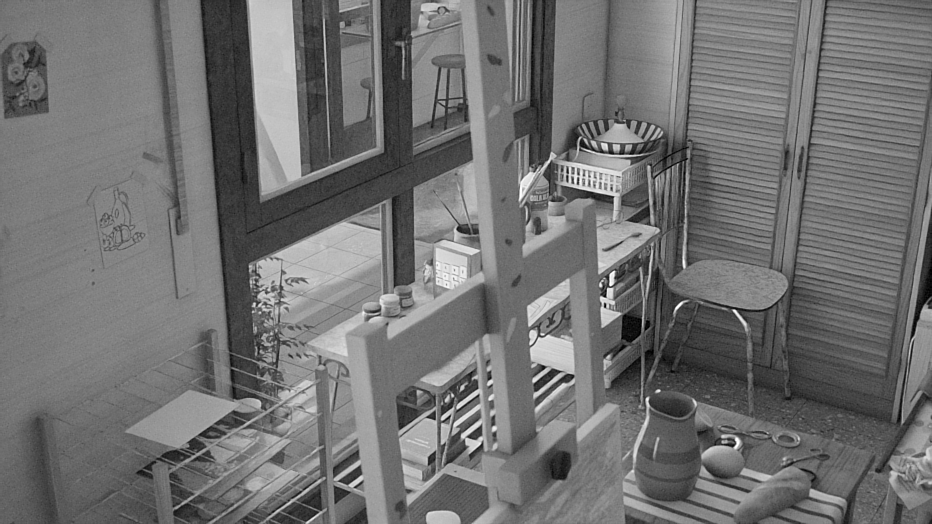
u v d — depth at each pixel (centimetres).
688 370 441.1
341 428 378.0
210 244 277.8
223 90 268.8
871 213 387.5
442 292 330.5
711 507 210.8
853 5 369.1
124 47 244.0
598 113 435.5
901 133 373.4
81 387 253.7
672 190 405.8
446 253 325.0
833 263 399.3
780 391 426.2
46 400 246.5
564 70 406.4
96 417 259.2
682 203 424.6
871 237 389.3
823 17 374.7
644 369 408.2
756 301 388.5
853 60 374.9
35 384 243.1
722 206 416.0
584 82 420.8
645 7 417.4
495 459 150.7
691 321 426.4
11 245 231.0
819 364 413.8
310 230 307.6
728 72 399.3
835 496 214.2
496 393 149.4
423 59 735.2
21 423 242.2
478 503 281.6
